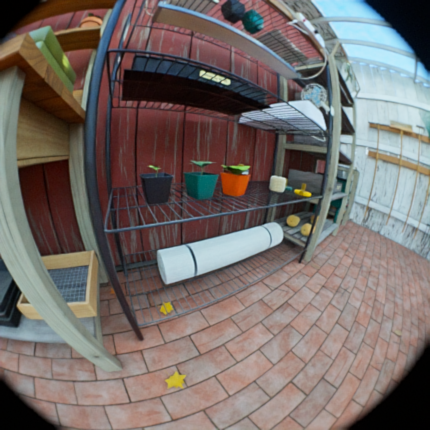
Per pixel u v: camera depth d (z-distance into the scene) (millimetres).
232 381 316
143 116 649
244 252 750
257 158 1091
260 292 753
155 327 530
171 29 483
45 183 510
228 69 739
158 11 243
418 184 680
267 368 349
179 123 748
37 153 225
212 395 265
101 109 536
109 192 629
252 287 792
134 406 185
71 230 636
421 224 647
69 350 297
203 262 638
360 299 542
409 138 669
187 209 946
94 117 210
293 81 1027
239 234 795
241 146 986
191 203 946
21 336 138
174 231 953
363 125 1328
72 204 608
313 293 693
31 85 97
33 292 137
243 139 975
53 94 166
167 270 565
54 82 141
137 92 414
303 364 325
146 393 246
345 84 664
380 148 1164
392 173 1079
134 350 407
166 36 497
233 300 706
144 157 727
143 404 202
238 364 383
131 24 349
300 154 1375
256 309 644
